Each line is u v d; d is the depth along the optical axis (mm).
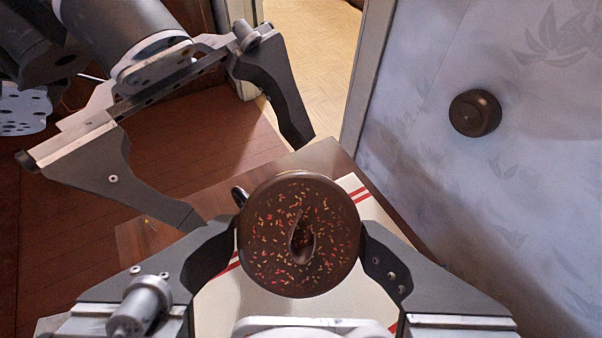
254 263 186
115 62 163
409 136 592
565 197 374
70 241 1234
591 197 348
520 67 362
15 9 197
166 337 96
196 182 1434
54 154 146
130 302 93
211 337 385
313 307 410
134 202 154
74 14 160
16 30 204
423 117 538
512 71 372
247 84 1728
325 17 2517
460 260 600
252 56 203
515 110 387
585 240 373
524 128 386
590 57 301
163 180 1436
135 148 1558
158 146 1571
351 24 2451
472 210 520
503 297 534
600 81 301
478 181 484
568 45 313
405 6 478
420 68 500
